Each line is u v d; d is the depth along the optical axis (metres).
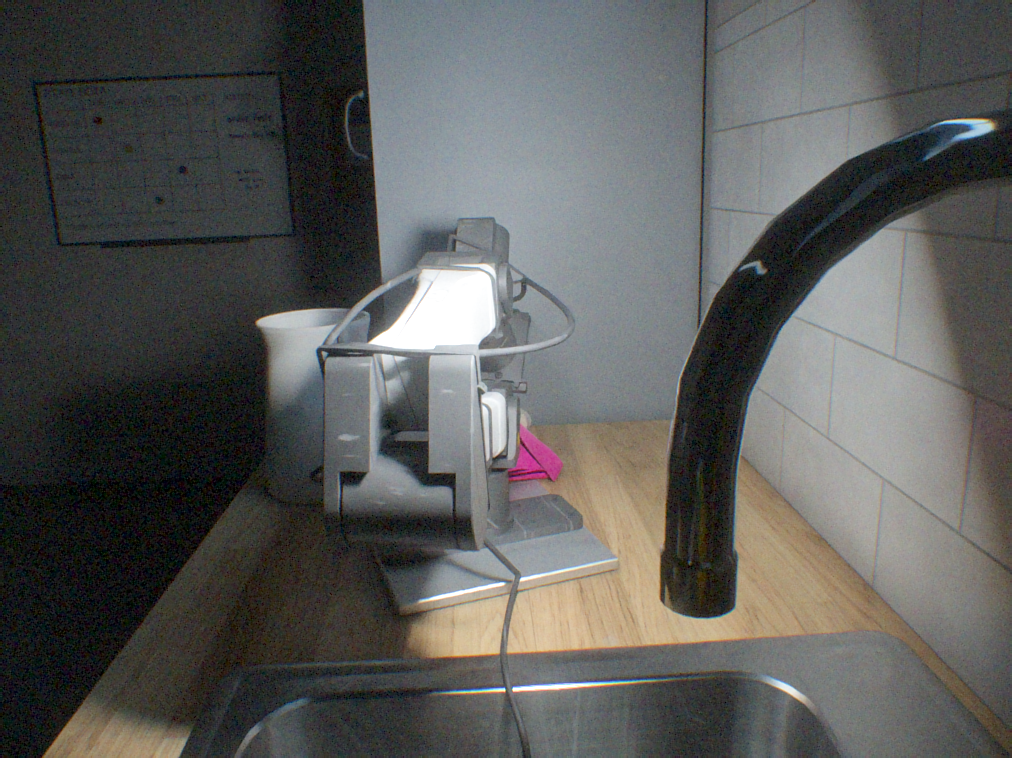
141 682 0.538
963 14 0.476
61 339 3.210
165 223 3.101
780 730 0.515
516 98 0.997
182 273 3.169
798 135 0.734
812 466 0.736
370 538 0.445
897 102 0.559
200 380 3.280
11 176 3.043
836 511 0.688
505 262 0.703
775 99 0.785
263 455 3.374
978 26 0.463
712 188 1.008
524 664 0.543
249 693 0.520
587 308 1.068
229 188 3.080
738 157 0.904
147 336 3.224
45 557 2.661
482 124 1.003
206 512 3.007
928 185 0.211
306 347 0.805
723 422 0.224
